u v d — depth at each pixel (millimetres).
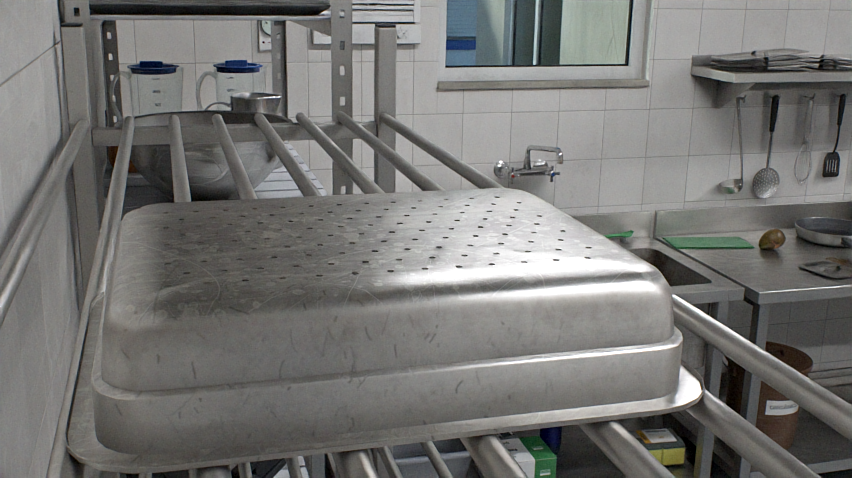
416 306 442
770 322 3868
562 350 463
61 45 1411
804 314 3903
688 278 3220
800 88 3610
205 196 1669
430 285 453
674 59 3438
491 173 3367
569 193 3470
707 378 3121
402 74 3185
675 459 3286
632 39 3437
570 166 3442
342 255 498
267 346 424
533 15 7053
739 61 3349
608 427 456
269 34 3006
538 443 3251
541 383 460
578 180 3466
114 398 411
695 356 3110
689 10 3401
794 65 3555
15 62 963
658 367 476
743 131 3594
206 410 418
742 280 3083
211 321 418
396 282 456
